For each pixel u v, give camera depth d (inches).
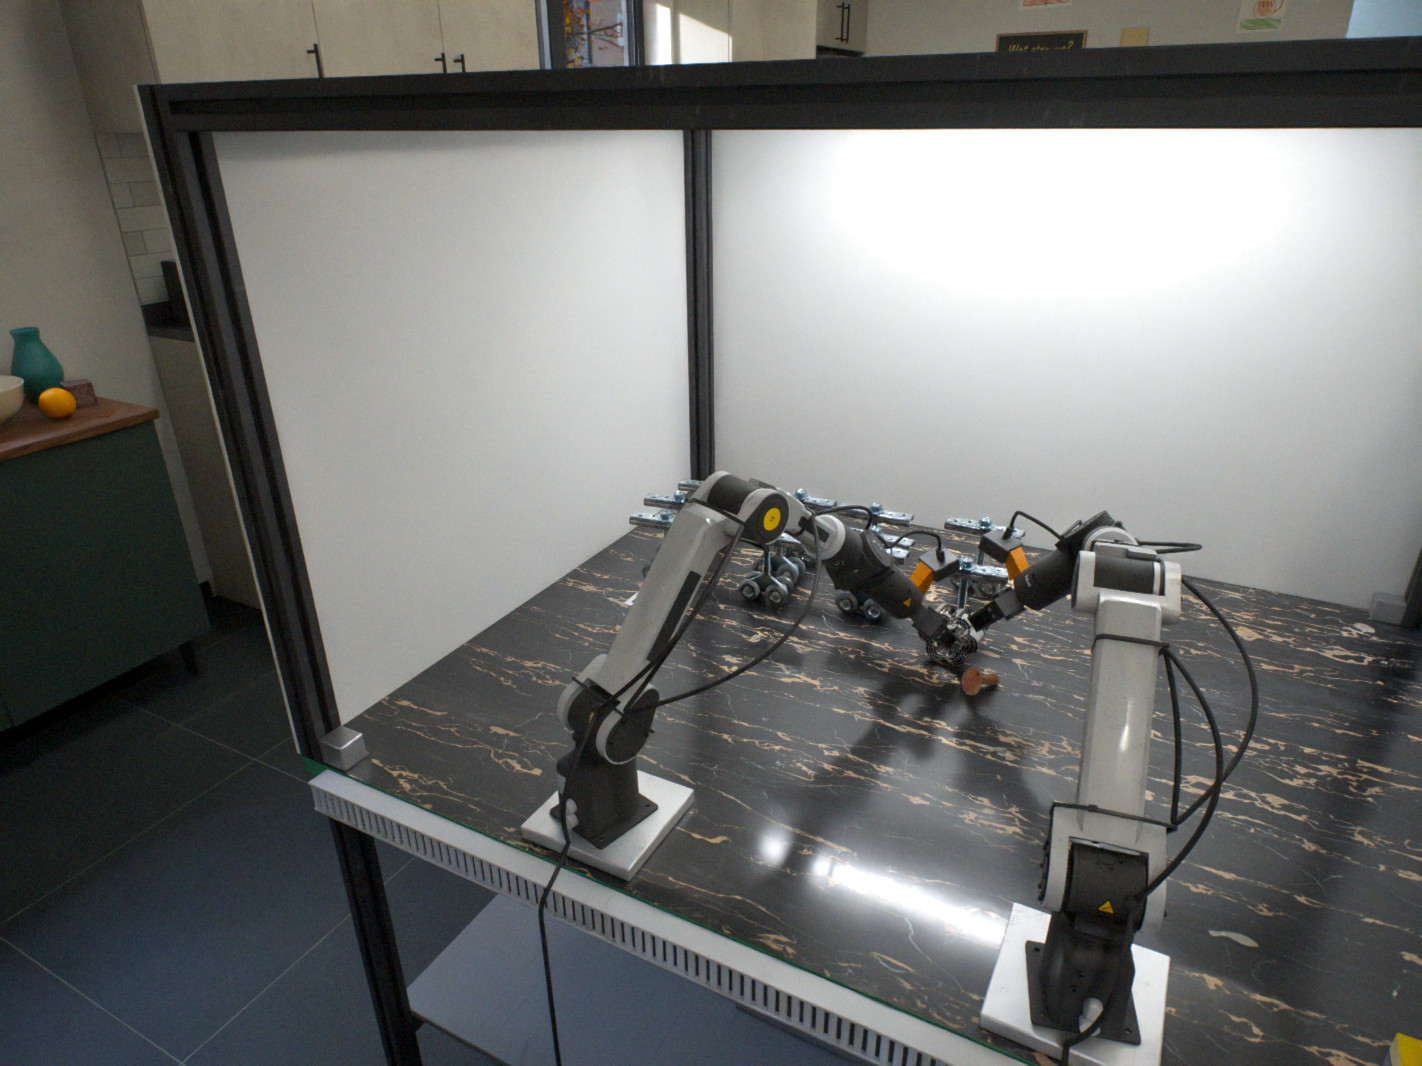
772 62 22.65
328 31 107.03
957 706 49.70
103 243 102.77
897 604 49.93
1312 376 55.58
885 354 67.67
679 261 69.94
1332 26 183.09
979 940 35.62
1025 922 35.52
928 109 21.38
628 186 62.20
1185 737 47.06
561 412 60.37
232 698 101.54
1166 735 47.23
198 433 111.64
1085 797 31.28
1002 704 49.84
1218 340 57.21
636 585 62.89
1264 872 38.67
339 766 45.21
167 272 106.13
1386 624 57.22
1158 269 57.29
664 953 36.61
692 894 37.85
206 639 113.15
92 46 94.62
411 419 48.78
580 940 60.08
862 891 37.92
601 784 38.98
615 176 60.68
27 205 95.61
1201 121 19.02
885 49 223.53
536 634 57.03
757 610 59.55
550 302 57.20
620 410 66.61
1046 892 30.39
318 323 42.53
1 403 85.47
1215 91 19.00
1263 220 53.80
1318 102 18.02
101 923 73.17
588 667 40.36
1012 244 60.73
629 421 67.98
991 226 60.92
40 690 89.19
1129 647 32.37
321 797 44.66
